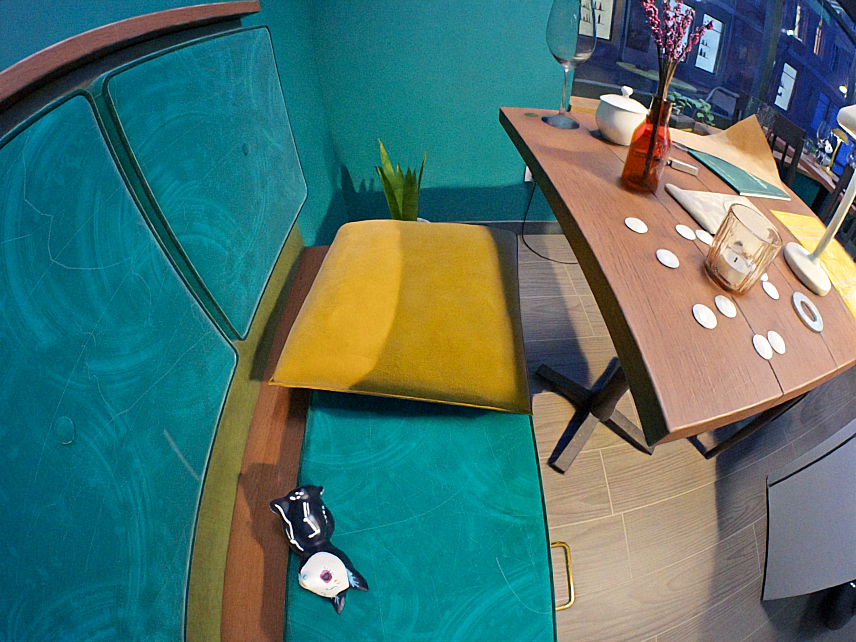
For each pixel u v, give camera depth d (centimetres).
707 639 34.4
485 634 26.1
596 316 114.0
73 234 15.5
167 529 21.5
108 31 13.8
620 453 80.1
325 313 45.6
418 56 91.6
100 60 16.7
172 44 26.9
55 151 12.2
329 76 95.4
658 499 68.7
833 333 17.1
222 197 37.2
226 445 43.5
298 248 78.8
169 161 26.3
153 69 20.6
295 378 44.3
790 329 18.6
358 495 39.2
